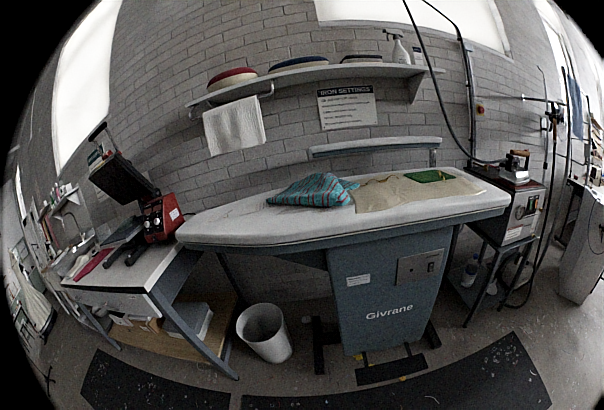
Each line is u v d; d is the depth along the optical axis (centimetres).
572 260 70.3
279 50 69.0
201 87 72.8
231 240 51.1
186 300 123.1
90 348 77.5
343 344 82.8
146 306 52.5
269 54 69.5
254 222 55.0
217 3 47.1
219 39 60.8
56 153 56.5
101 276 53.3
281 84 72.2
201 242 55.9
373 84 80.1
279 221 52.9
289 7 56.1
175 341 90.1
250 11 54.5
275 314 106.8
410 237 56.7
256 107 60.3
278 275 130.6
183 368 91.4
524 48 51.2
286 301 143.2
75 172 72.8
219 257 111.6
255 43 65.5
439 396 65.0
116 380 63.1
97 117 63.8
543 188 54.1
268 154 94.1
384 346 87.6
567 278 71.1
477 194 50.7
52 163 55.5
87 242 88.9
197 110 78.4
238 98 77.9
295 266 127.7
